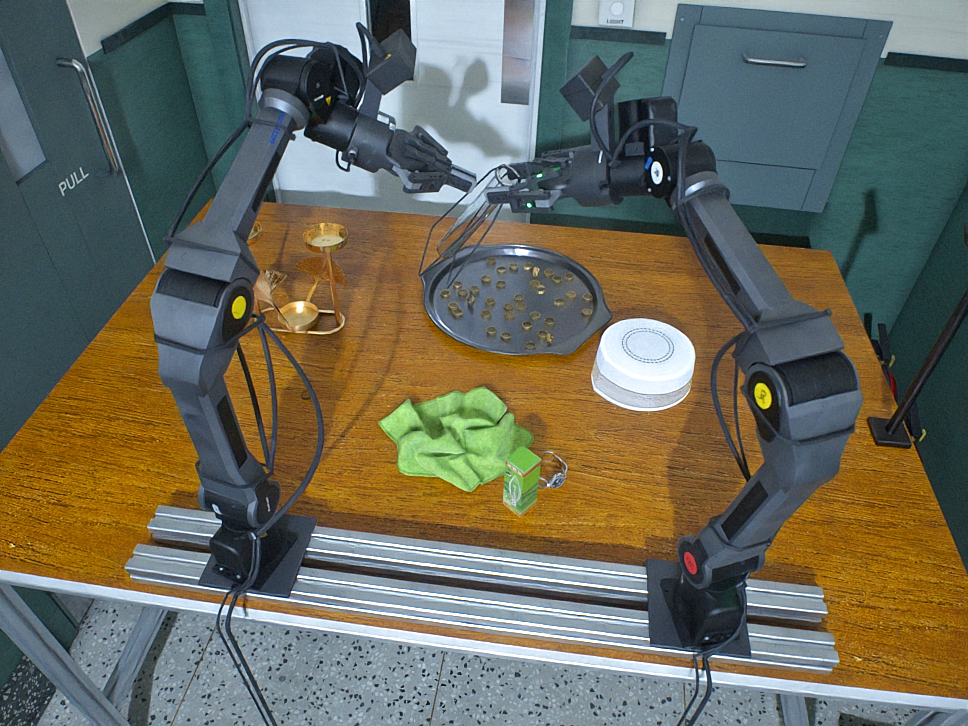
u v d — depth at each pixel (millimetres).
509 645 919
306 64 760
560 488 1111
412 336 1381
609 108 792
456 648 967
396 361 1326
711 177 713
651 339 1261
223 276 691
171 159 1974
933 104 1725
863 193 1911
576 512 1077
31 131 1466
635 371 1205
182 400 737
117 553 1007
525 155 2078
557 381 1293
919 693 874
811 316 634
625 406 1243
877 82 1714
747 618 947
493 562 972
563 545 1033
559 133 1921
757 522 707
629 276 1547
